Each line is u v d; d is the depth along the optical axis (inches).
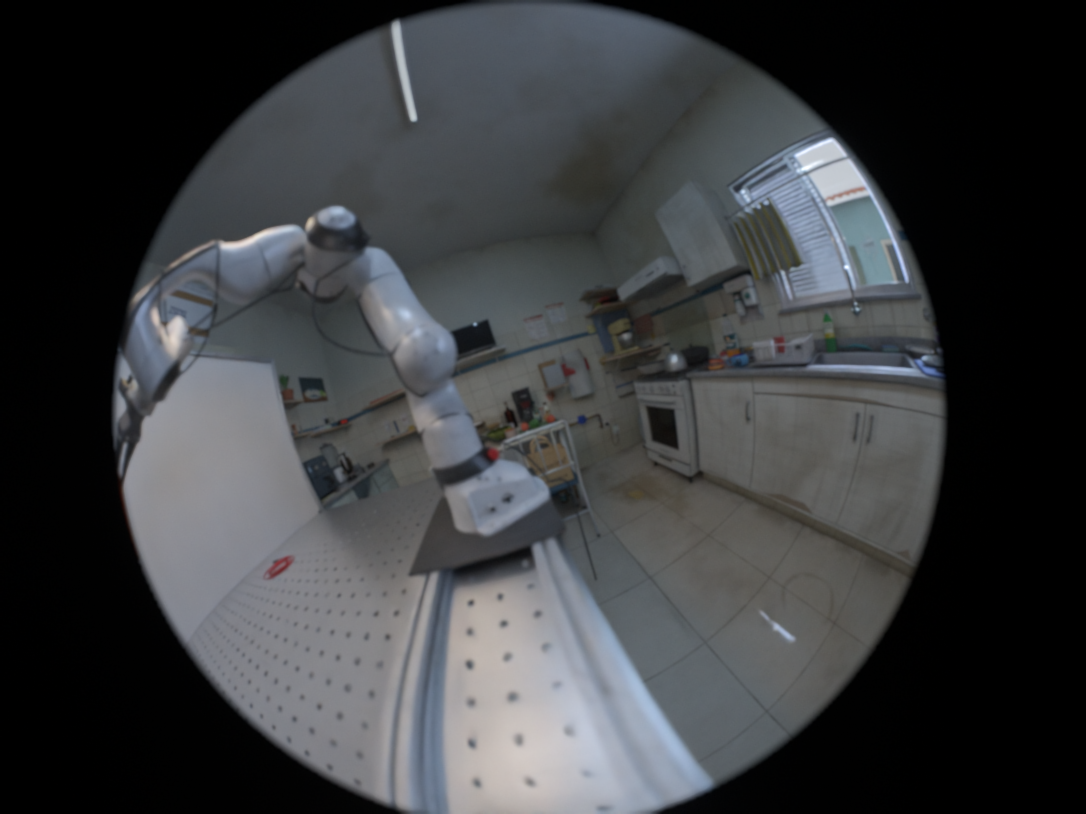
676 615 20.65
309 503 28.93
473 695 3.71
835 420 11.04
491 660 5.55
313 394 55.86
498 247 72.26
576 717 2.41
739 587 18.08
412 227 45.85
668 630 18.81
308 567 12.60
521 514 14.52
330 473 45.07
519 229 66.27
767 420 25.78
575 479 48.70
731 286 32.49
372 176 21.35
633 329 85.55
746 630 10.60
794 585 10.09
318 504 31.04
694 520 38.66
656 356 77.92
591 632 5.23
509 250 73.16
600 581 34.86
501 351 76.21
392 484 73.21
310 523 25.68
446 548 12.67
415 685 3.29
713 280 35.52
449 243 61.78
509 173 36.60
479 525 13.79
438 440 13.42
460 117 14.82
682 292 52.12
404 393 71.12
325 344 64.64
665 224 35.48
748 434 31.12
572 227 71.42
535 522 13.35
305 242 6.32
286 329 42.82
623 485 66.17
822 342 15.79
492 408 80.36
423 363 10.36
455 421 13.94
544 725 2.25
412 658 4.62
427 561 11.50
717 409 38.78
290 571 11.25
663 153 24.58
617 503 58.48
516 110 15.56
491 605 8.95
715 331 46.48
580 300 80.03
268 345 34.57
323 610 7.39
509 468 16.01
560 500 69.48
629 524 48.07
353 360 68.49
